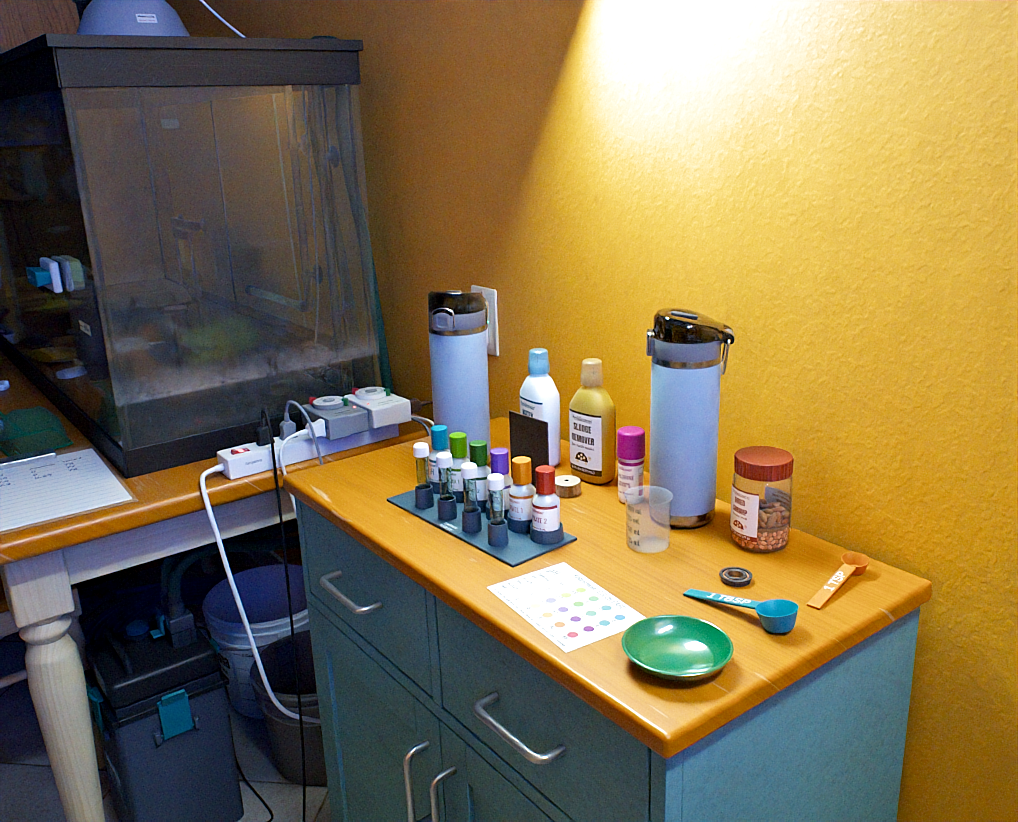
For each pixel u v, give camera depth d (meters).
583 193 1.292
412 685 1.126
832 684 0.893
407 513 1.165
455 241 1.579
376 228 1.795
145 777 1.626
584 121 1.260
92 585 2.710
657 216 1.187
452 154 1.532
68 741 1.401
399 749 1.219
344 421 1.468
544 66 1.302
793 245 1.029
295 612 2.244
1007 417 0.876
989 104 0.830
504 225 1.457
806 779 0.903
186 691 1.647
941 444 0.936
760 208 1.055
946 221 0.884
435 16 1.490
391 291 1.799
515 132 1.386
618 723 0.775
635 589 0.957
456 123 1.504
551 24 1.273
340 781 1.416
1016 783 0.947
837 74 0.943
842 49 0.933
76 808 1.441
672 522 1.085
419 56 1.551
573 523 1.118
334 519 1.185
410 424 1.636
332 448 1.502
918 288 0.921
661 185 1.170
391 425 1.561
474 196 1.506
